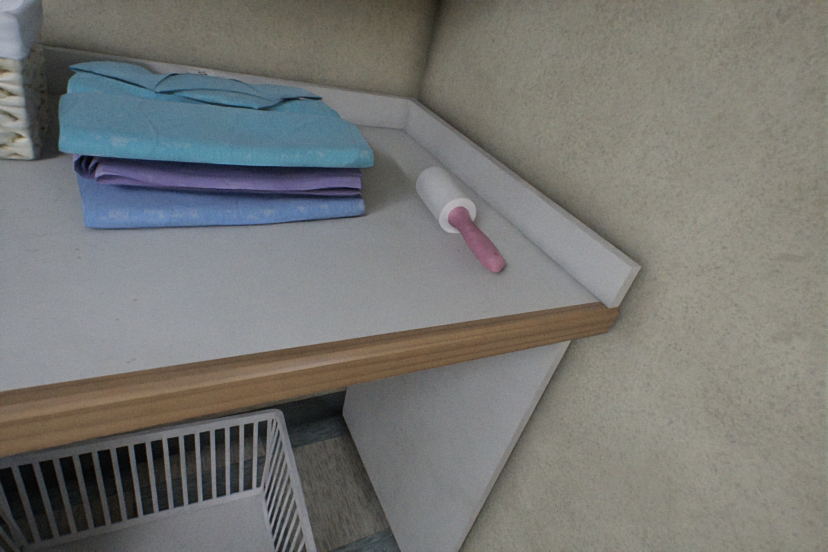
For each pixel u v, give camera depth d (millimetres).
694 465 518
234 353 359
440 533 974
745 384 465
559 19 625
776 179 427
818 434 416
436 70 888
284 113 546
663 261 528
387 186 697
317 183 530
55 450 884
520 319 496
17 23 433
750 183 446
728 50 452
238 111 518
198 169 482
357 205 577
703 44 471
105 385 309
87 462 1103
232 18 729
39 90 548
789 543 444
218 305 398
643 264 550
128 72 511
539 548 753
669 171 513
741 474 476
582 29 595
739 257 460
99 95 452
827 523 416
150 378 322
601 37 572
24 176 482
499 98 742
